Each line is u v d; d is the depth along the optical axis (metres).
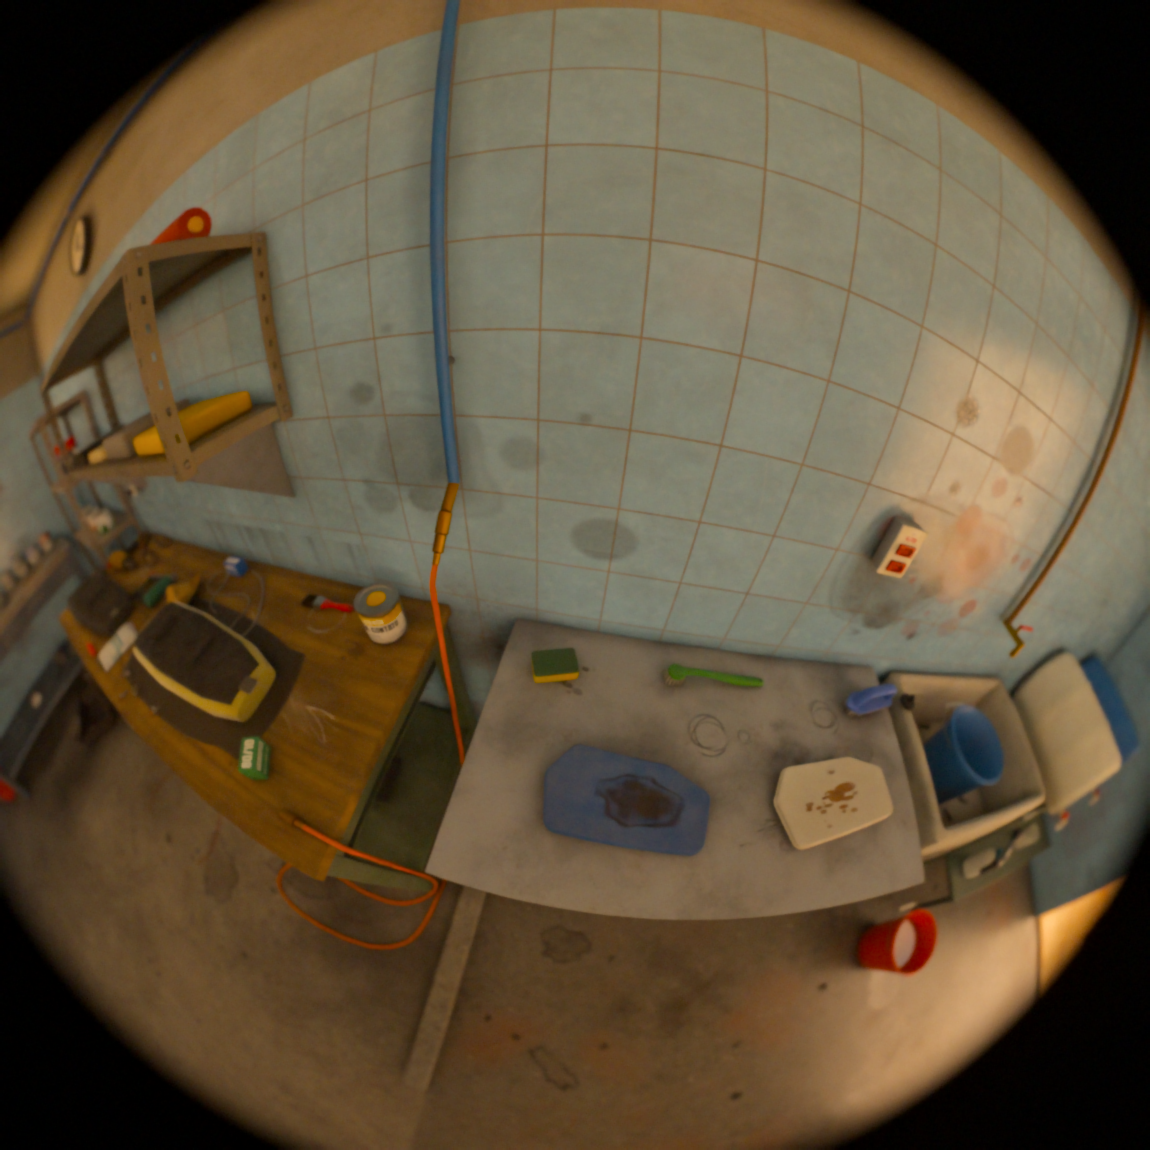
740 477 0.566
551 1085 0.387
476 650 1.035
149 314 0.241
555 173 0.315
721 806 0.551
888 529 0.538
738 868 0.456
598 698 0.736
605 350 0.484
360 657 0.777
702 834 0.490
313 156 0.274
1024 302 0.167
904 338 0.333
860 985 0.486
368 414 0.618
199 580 0.902
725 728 0.677
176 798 0.944
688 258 0.370
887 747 0.592
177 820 0.866
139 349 0.255
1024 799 0.378
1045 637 0.528
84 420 0.757
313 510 0.811
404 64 0.163
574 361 0.504
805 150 0.204
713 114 0.207
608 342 0.475
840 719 0.668
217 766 0.505
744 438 0.522
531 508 0.692
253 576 0.962
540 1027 0.587
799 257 0.322
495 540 0.760
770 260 0.339
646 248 0.373
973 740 0.616
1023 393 0.266
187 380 0.599
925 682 0.727
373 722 0.657
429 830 0.974
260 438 0.637
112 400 0.664
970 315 0.250
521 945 0.841
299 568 0.984
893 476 0.478
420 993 0.646
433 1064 0.402
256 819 0.450
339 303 0.476
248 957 0.546
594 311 0.449
